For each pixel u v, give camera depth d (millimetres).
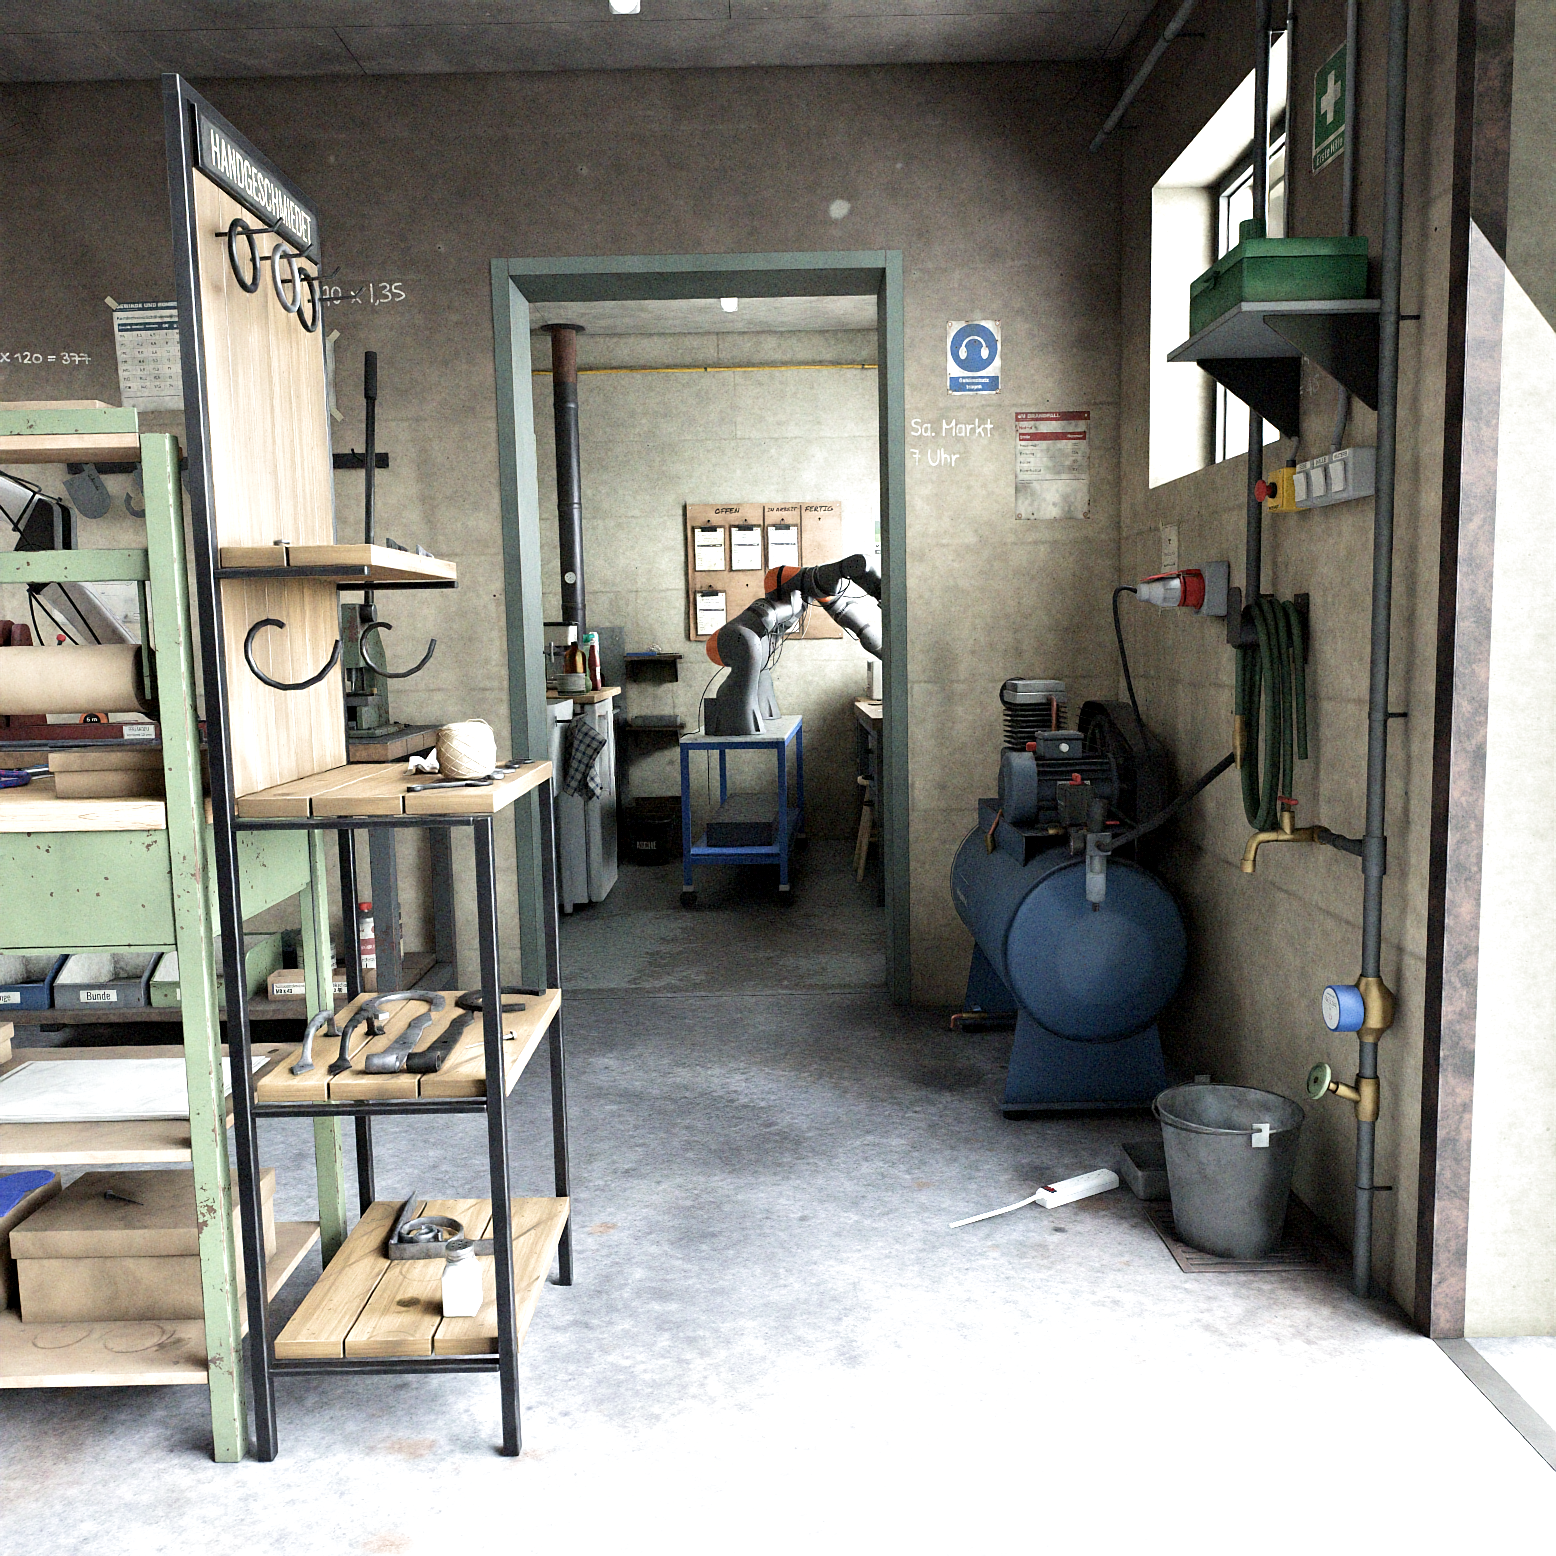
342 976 3368
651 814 6641
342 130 3658
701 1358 2042
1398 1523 1635
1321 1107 2453
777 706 6509
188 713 1698
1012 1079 3015
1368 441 2202
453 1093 1771
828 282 3847
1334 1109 2396
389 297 3708
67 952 1730
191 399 1647
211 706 1689
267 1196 2097
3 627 3446
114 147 3661
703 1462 1785
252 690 1788
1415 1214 2096
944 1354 2039
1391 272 2000
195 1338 1880
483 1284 1957
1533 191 1864
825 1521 1661
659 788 7086
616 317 6459
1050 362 3735
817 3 3282
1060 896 2844
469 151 3666
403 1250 2036
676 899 5607
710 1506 1695
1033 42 3527
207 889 1743
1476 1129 2018
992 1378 1971
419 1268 2011
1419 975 2066
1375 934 2112
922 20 3387
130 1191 2047
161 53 3481
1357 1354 2014
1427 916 2037
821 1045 3579
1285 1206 2339
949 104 3657
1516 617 1931
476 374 3733
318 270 2092
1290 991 2591
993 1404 1904
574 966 4499
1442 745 1974
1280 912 2633
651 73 3645
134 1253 1916
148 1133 1818
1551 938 1985
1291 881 2574
